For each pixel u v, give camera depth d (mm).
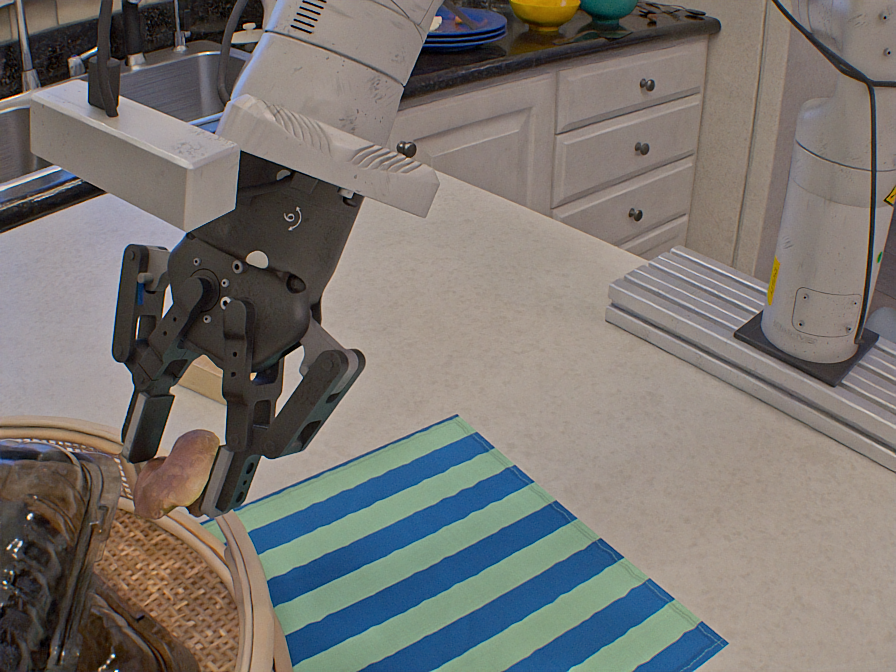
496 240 939
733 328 718
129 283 406
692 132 2098
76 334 787
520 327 792
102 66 265
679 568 543
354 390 713
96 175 280
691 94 2063
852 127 548
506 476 623
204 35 1770
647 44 1810
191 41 1750
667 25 1857
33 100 283
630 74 1831
